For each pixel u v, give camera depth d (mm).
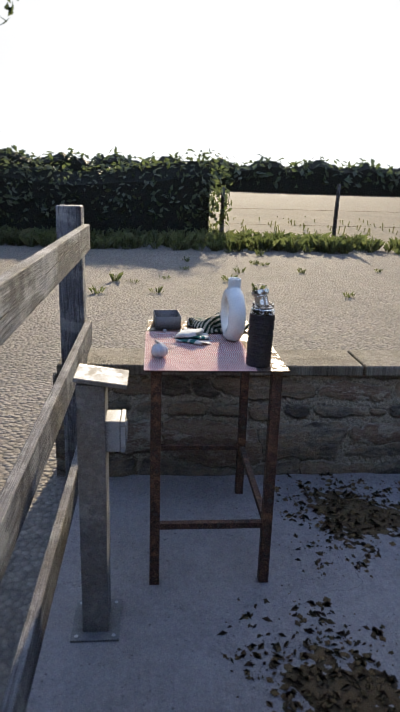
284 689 1445
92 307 5733
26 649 1141
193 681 1466
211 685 1456
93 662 1515
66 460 2375
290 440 2476
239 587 1810
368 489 2416
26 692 1120
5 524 945
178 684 1456
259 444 2479
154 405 1641
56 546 1462
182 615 1686
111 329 4912
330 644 1597
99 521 1512
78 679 1463
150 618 1671
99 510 1503
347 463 2543
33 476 1165
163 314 2143
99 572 1555
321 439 2484
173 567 1894
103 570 1555
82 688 1437
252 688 1451
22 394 3383
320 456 2518
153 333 1976
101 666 1503
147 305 5902
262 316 1599
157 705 1397
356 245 11642
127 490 2354
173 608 1713
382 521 2182
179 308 5807
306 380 2422
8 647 1566
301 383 2421
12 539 994
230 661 1530
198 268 8547
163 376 2367
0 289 903
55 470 2515
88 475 1473
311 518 2196
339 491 2393
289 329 5094
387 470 2552
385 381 2446
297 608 1727
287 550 2000
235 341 1898
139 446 2430
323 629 1650
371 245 11411
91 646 1566
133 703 1400
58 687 1438
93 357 2397
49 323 5052
